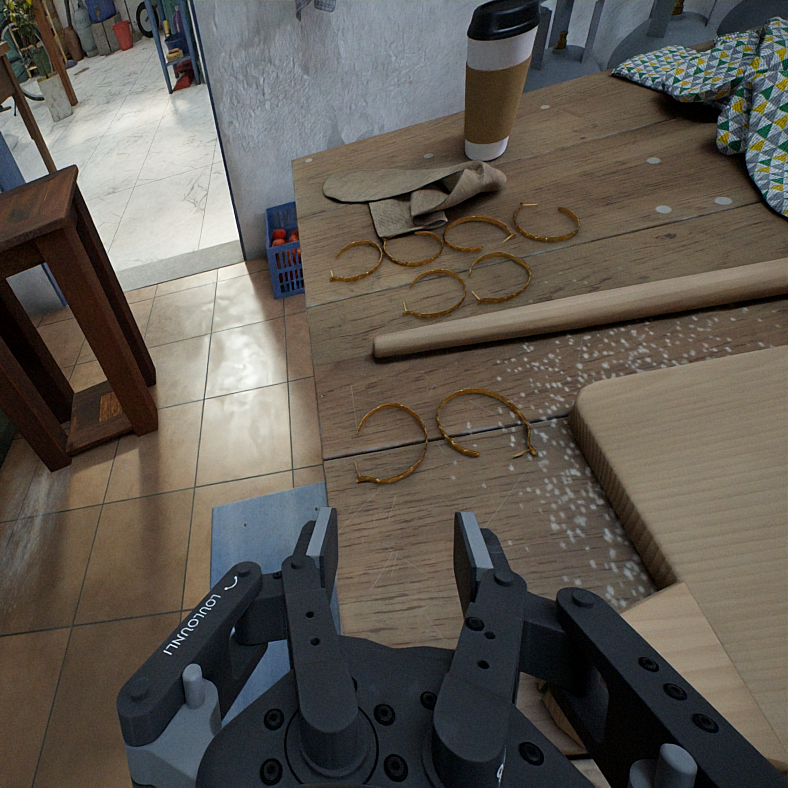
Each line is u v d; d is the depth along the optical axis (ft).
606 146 1.398
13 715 3.384
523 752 0.258
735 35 1.582
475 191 1.300
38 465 4.986
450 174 1.347
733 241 1.033
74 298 3.749
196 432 4.724
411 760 0.262
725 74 1.323
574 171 1.356
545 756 0.255
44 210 3.484
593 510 0.744
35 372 4.810
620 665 0.301
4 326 4.416
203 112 11.582
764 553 0.601
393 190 1.499
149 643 3.474
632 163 1.311
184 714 0.337
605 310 0.937
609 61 4.756
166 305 6.372
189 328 5.899
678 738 0.252
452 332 0.997
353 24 4.827
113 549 4.078
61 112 14.720
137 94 14.463
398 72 5.119
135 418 4.700
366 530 0.816
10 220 3.527
